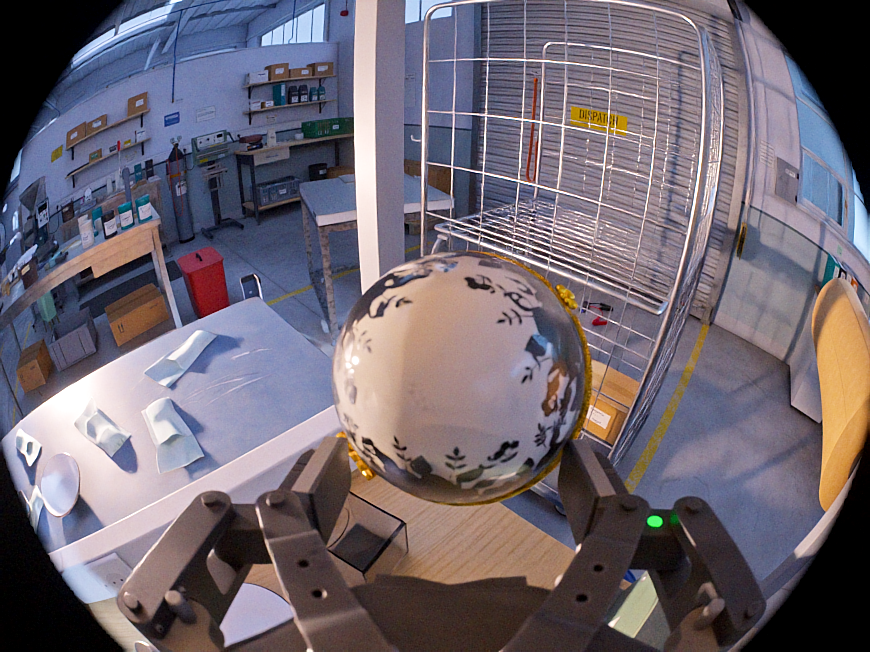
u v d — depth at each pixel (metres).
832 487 0.154
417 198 2.117
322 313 2.616
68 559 0.174
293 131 4.604
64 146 2.158
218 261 2.331
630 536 0.073
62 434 0.411
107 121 2.576
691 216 0.651
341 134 4.643
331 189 2.342
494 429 0.090
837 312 0.274
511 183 3.490
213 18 4.528
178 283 3.036
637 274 2.946
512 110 3.145
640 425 1.537
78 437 0.421
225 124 3.867
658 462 1.547
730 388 1.940
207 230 4.106
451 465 0.093
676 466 1.510
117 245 1.583
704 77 0.482
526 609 0.058
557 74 2.669
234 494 0.359
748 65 1.402
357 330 0.105
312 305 2.704
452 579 0.385
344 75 4.541
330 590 0.057
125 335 1.901
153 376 0.574
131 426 0.475
